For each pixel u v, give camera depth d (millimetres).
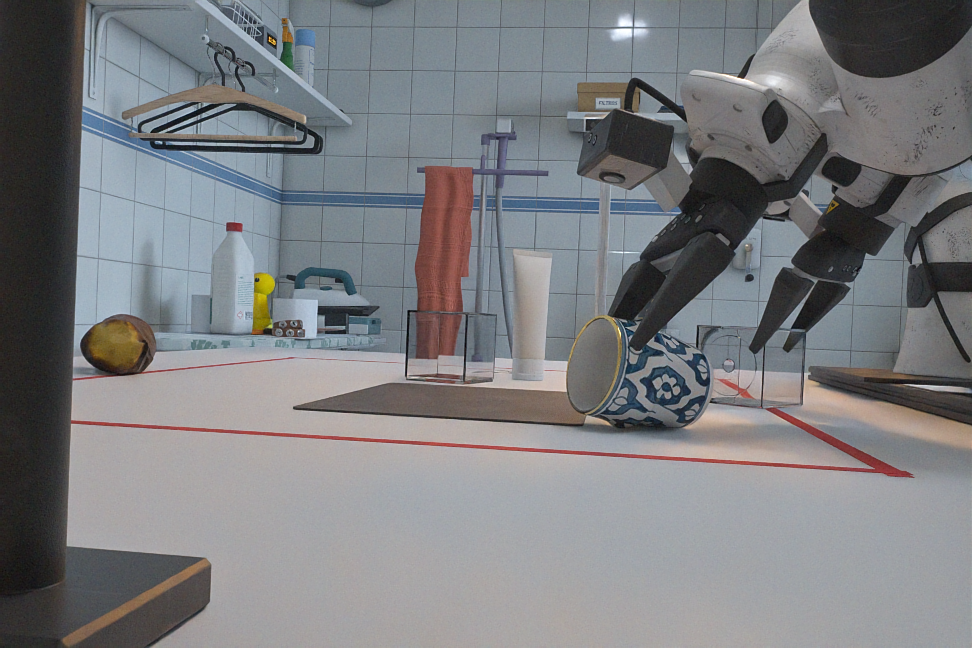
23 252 183
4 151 182
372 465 432
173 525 297
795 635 215
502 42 3085
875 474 473
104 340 906
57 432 189
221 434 517
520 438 556
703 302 3010
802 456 530
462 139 3105
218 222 2676
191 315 2298
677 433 619
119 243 2136
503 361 1612
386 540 289
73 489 347
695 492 398
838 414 823
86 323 2014
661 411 619
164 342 1794
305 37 2913
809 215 845
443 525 313
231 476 388
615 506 359
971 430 728
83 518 301
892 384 999
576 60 3055
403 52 3128
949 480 463
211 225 2630
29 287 183
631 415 615
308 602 224
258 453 454
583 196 3056
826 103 646
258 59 2349
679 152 3016
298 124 2088
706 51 3002
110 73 2065
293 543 280
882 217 797
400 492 369
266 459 437
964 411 797
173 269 2410
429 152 3120
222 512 319
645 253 701
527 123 3077
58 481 190
